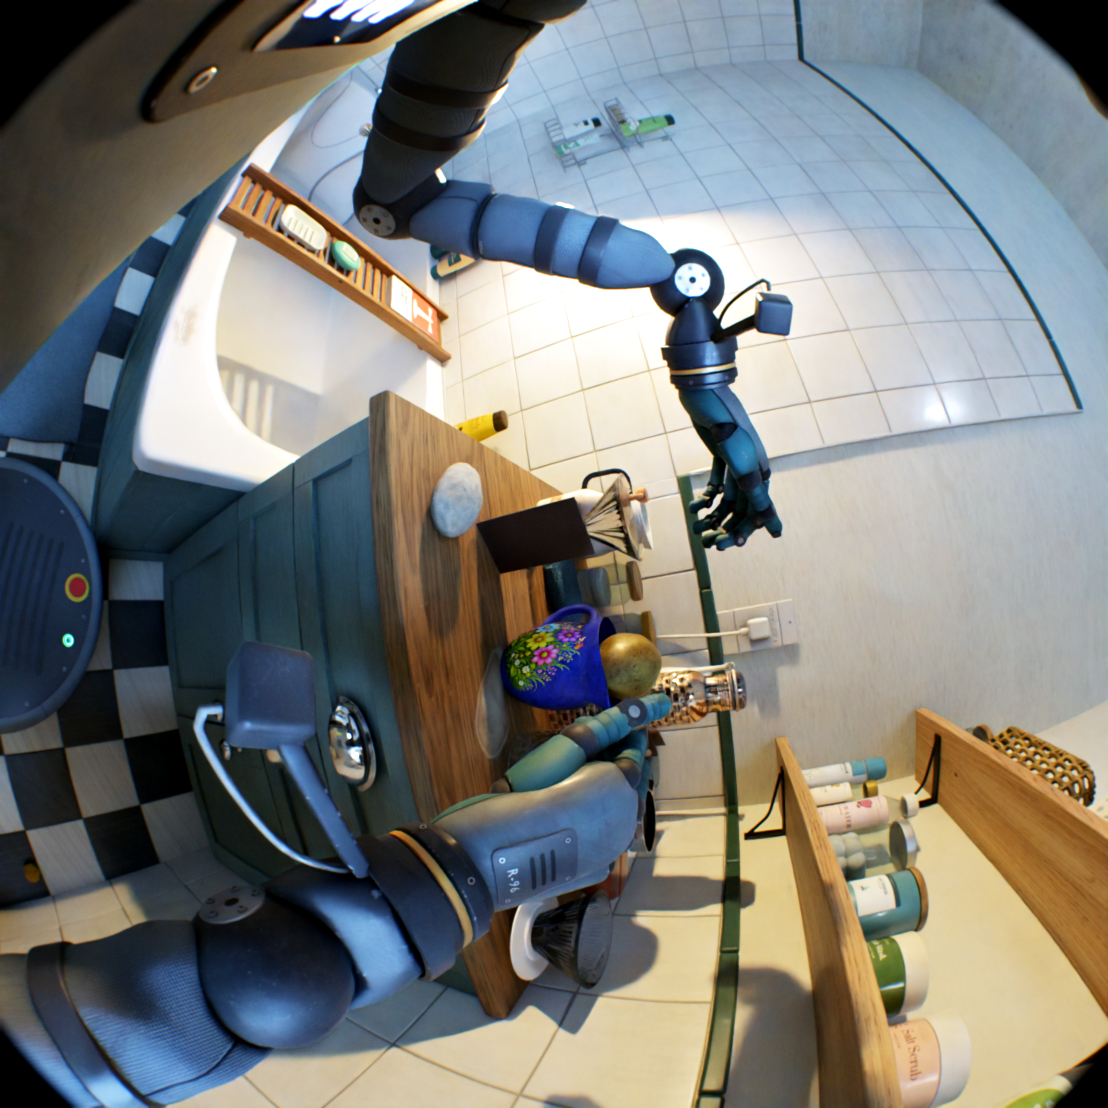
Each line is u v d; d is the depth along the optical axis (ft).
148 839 1.583
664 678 1.634
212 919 0.226
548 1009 0.962
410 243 3.356
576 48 2.214
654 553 2.588
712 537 1.259
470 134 0.556
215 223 1.170
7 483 0.797
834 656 2.173
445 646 1.208
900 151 1.695
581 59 2.387
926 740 1.721
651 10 1.588
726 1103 0.449
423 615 1.141
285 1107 0.332
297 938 0.261
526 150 3.180
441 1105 0.508
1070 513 1.454
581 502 1.974
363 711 1.229
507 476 1.833
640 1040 0.767
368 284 2.365
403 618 1.064
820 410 2.211
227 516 1.616
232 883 1.612
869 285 2.026
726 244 2.420
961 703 1.807
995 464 1.740
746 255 2.366
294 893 0.306
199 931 0.210
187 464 1.234
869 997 0.421
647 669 1.298
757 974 0.956
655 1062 0.661
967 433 1.824
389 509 1.091
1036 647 1.577
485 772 1.252
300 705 0.309
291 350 3.142
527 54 2.264
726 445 1.035
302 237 1.725
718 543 1.209
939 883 0.972
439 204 0.751
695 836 2.066
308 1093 0.427
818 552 2.237
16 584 0.864
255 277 2.640
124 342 1.787
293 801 1.408
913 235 1.818
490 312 3.147
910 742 1.932
